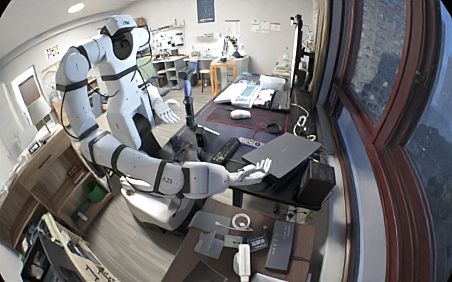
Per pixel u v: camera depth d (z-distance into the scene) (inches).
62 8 33.33
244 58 102.65
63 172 35.88
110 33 13.51
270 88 50.36
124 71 19.19
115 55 16.42
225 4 88.49
